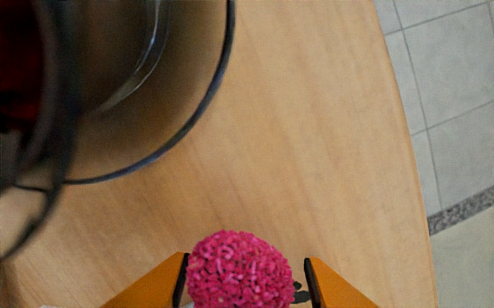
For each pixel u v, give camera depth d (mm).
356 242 171
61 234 158
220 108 144
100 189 152
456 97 1115
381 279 182
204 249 135
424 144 1166
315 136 151
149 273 141
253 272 133
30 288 168
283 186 158
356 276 179
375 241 172
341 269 177
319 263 156
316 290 138
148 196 155
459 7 1008
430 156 1184
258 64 139
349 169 157
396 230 171
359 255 174
